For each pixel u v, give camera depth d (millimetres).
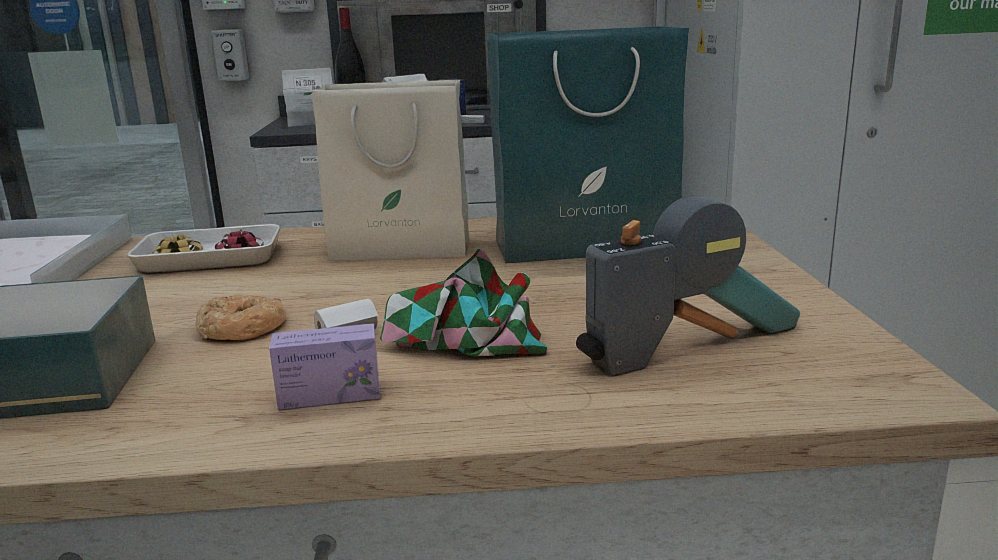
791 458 610
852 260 1863
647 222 1032
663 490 627
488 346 744
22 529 601
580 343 707
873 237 1847
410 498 614
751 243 1070
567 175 996
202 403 685
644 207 1025
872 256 1863
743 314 754
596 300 692
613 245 688
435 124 1004
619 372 705
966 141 1784
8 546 605
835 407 638
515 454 593
